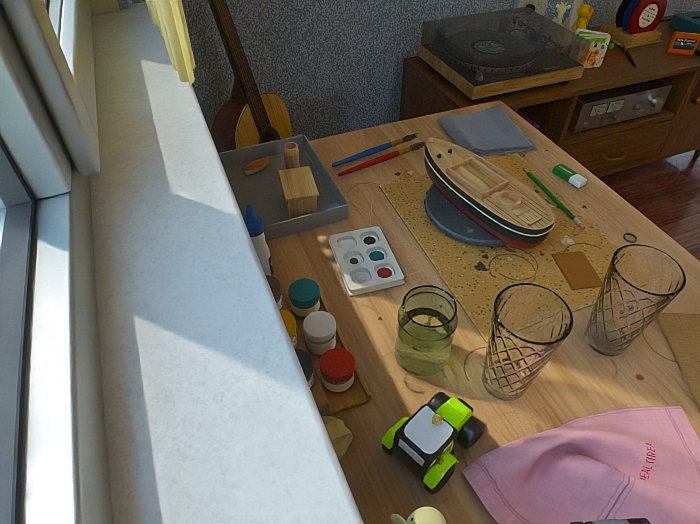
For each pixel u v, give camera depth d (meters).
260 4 1.469
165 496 0.288
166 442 0.311
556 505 0.493
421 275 0.724
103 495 0.273
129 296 0.396
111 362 0.353
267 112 1.455
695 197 2.053
